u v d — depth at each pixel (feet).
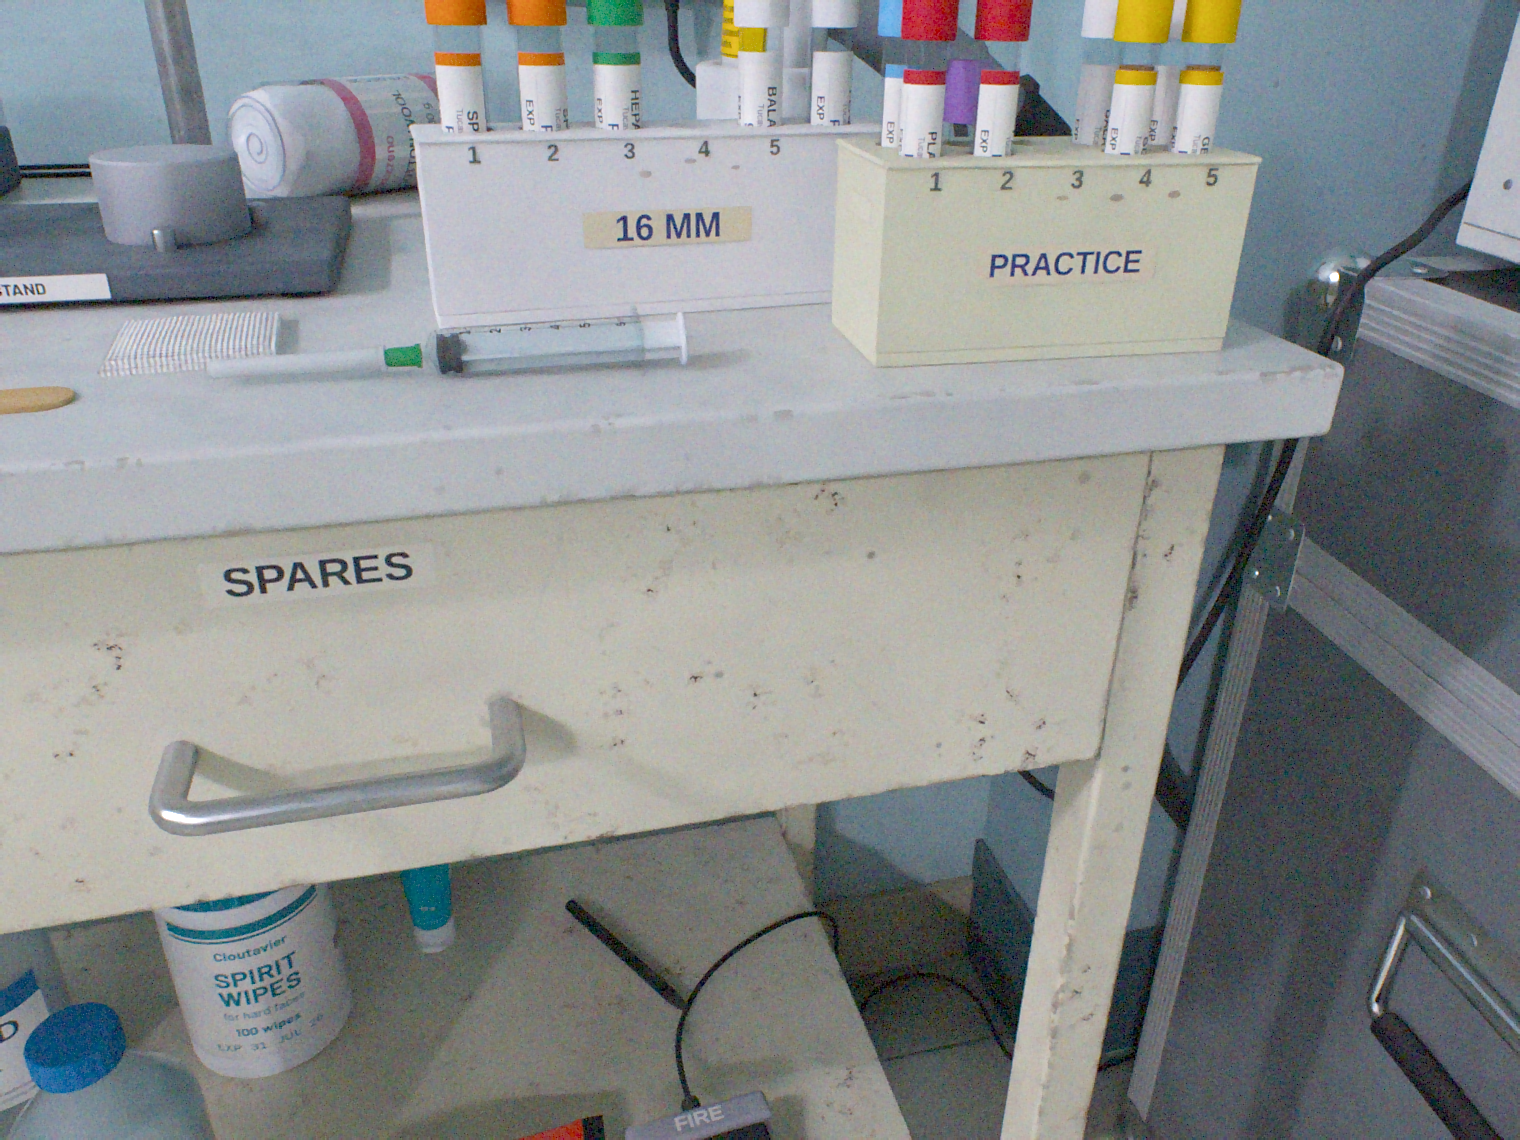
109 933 2.924
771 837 3.292
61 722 1.119
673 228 1.342
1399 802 2.119
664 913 3.020
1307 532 2.333
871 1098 2.535
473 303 1.310
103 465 0.964
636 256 1.344
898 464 1.161
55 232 1.509
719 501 1.200
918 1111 3.457
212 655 1.129
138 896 1.225
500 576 1.173
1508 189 2.079
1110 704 1.496
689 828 3.487
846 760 1.396
